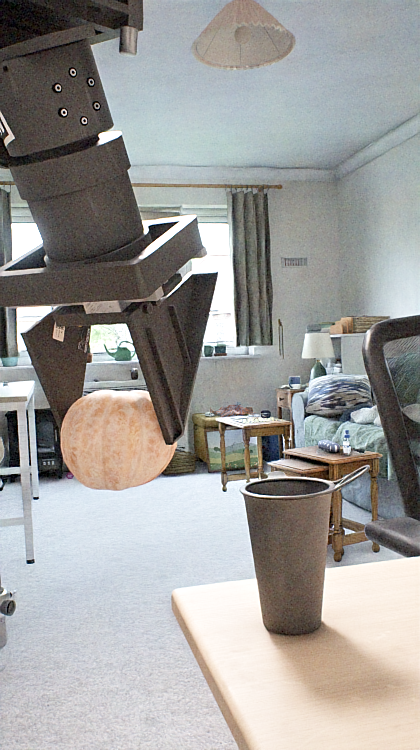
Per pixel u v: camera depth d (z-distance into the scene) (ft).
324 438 13.146
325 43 10.616
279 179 18.399
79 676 6.428
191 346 1.261
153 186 17.263
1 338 16.541
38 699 6.037
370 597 1.806
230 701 1.325
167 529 11.425
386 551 9.745
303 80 12.094
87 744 5.317
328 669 1.424
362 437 11.662
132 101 12.754
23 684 6.322
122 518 12.293
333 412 13.350
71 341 1.333
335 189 18.840
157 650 6.904
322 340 15.605
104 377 17.489
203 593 1.889
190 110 13.385
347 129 15.058
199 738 5.331
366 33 10.330
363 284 17.599
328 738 1.178
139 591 8.590
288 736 1.190
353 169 17.727
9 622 7.788
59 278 1.124
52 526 11.951
